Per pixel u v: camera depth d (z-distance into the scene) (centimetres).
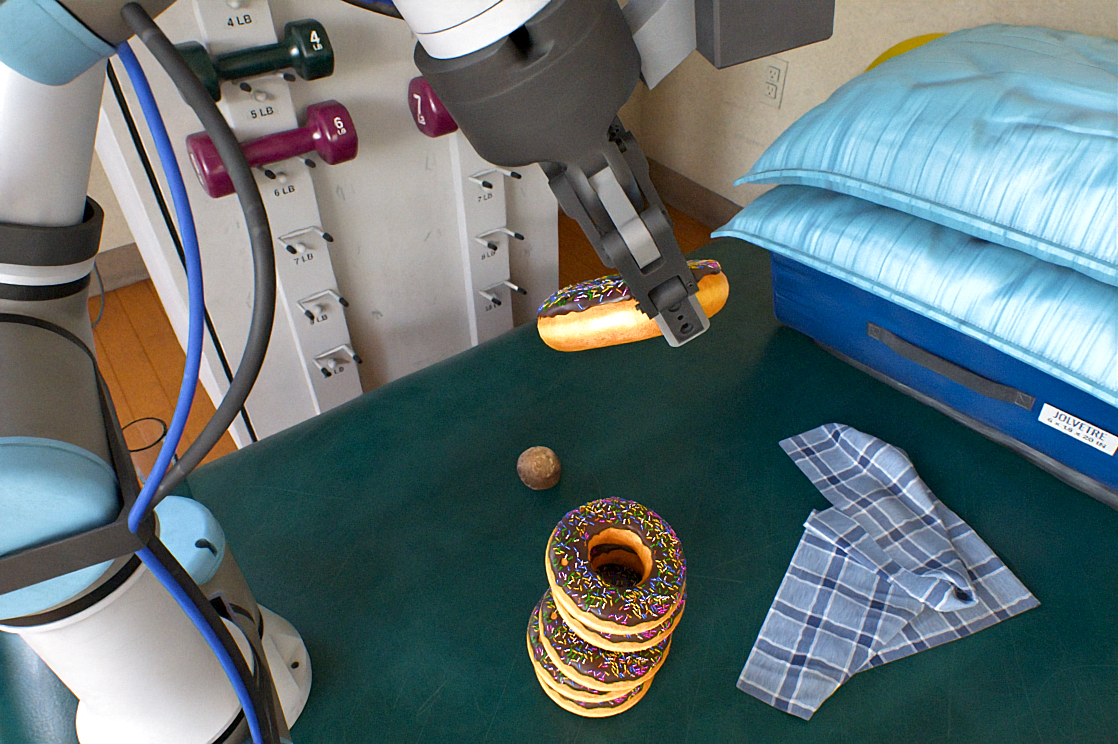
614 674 55.1
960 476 81.4
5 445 26.2
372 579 72.2
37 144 30.2
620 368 95.1
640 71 29.2
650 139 228.9
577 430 87.0
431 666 65.5
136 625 34.2
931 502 76.8
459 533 76.3
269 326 22.5
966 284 71.9
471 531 76.5
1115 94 67.3
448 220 124.3
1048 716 61.8
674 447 85.0
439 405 90.5
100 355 177.9
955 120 70.1
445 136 115.6
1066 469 79.7
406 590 71.3
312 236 108.4
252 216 21.1
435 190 119.7
